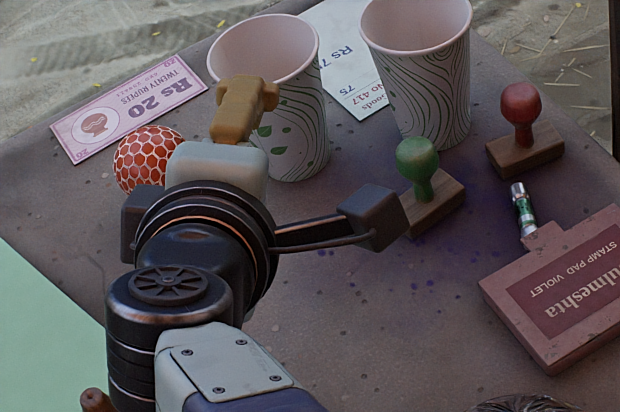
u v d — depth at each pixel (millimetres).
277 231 516
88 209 837
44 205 851
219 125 552
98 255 802
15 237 834
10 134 2255
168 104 898
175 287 418
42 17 2528
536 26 2145
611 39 768
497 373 665
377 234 514
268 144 777
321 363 698
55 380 718
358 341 704
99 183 854
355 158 814
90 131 897
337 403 675
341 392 680
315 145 790
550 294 675
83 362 724
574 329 654
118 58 2349
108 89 932
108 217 827
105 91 931
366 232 513
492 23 2172
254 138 779
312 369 696
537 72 2049
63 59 2393
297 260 760
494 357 674
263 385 364
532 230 717
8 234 838
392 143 817
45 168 881
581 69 2032
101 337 736
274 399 358
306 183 808
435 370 677
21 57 2437
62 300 765
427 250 742
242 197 508
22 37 2492
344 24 920
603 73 2015
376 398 672
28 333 751
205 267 450
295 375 696
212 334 398
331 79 876
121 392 420
